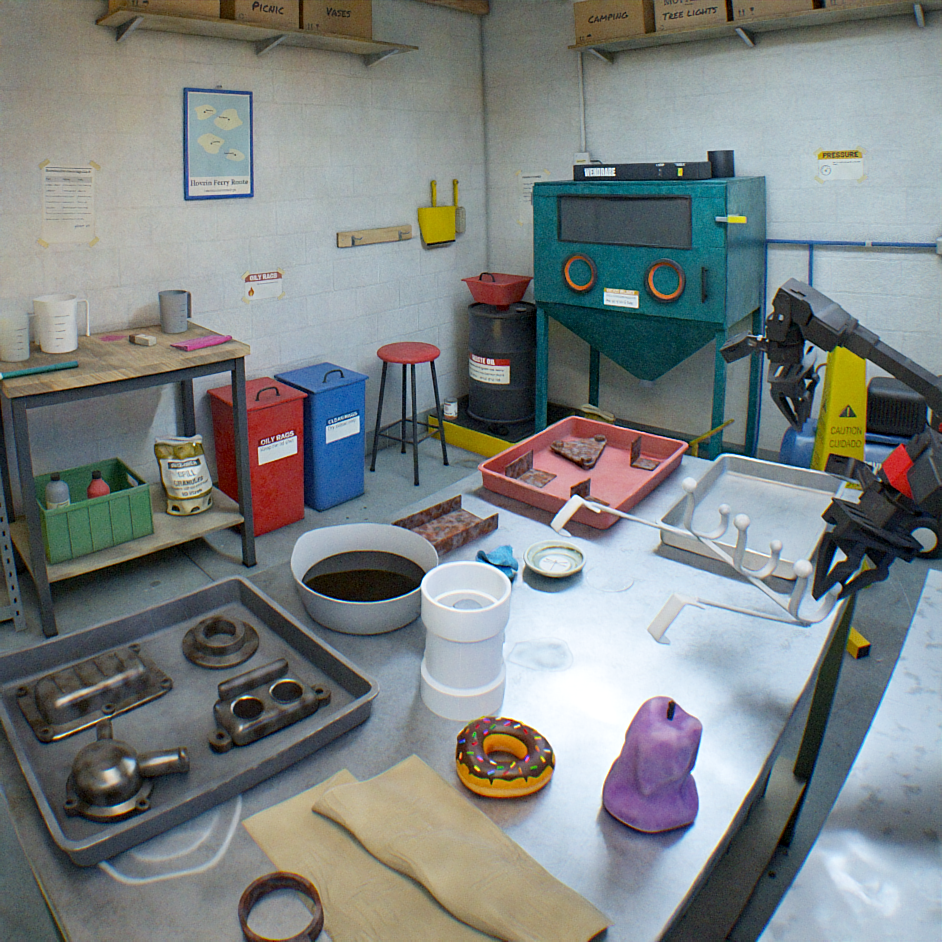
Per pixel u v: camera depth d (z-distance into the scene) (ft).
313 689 2.074
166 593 6.577
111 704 1.919
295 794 1.614
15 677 2.004
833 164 8.169
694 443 6.592
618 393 10.602
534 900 1.153
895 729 1.660
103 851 1.282
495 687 1.978
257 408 8.033
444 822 1.474
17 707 1.865
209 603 2.605
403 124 11.525
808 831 2.900
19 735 1.725
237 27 8.546
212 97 9.064
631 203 10.432
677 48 10.027
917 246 7.167
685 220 9.712
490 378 10.812
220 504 7.542
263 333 9.432
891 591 5.311
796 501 3.171
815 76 8.380
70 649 2.171
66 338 6.894
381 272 11.018
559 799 1.537
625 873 1.225
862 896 1.061
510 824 1.461
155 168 8.485
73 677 1.968
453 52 12.504
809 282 8.253
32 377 5.938
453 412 11.084
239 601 2.677
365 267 10.790
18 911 2.553
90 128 7.926
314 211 10.166
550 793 1.566
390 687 2.143
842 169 8.070
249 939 1.066
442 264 12.019
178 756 1.631
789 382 2.607
